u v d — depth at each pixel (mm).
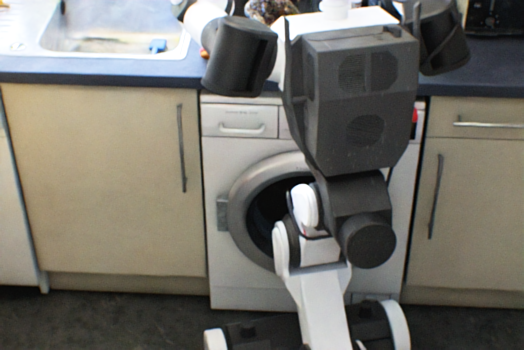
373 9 1910
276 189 3056
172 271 2832
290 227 2305
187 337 2840
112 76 2373
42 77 2388
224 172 2558
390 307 2667
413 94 1753
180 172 2584
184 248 2768
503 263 2723
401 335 2619
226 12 2047
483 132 2432
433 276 2774
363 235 1837
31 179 2635
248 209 2582
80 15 2822
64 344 2819
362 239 1841
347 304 2863
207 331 2616
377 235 1844
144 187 2627
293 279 2354
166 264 2815
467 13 2474
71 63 2413
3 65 2407
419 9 1773
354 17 1861
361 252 1854
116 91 2425
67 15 2785
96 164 2585
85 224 2732
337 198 1878
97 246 2786
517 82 2327
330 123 1754
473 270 2748
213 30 1842
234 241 2662
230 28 1773
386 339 2606
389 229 1845
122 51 2792
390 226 1857
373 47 1690
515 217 2608
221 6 2038
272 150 2500
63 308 2942
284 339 2579
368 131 1790
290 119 1916
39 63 2414
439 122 2421
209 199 2624
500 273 2749
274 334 2595
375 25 1800
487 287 2789
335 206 1872
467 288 2887
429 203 2596
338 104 1728
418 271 2765
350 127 1773
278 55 1814
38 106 2472
